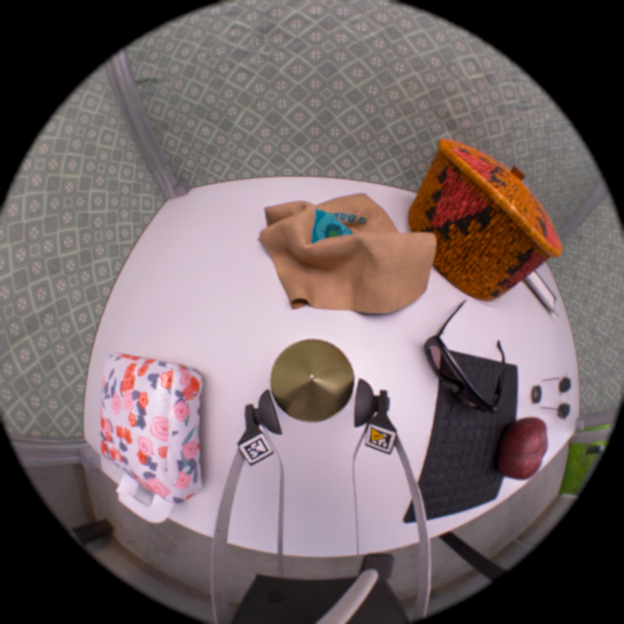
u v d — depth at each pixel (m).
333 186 0.366
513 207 0.106
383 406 0.109
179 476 0.110
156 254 0.295
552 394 0.161
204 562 0.348
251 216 0.322
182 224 0.327
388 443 0.091
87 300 0.199
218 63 0.100
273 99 0.200
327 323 0.238
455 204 0.180
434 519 0.119
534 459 0.073
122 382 0.129
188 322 0.238
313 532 0.129
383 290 0.205
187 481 0.113
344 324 0.237
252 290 0.257
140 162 0.235
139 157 0.224
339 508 0.145
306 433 0.186
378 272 0.199
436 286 0.262
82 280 0.181
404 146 0.269
